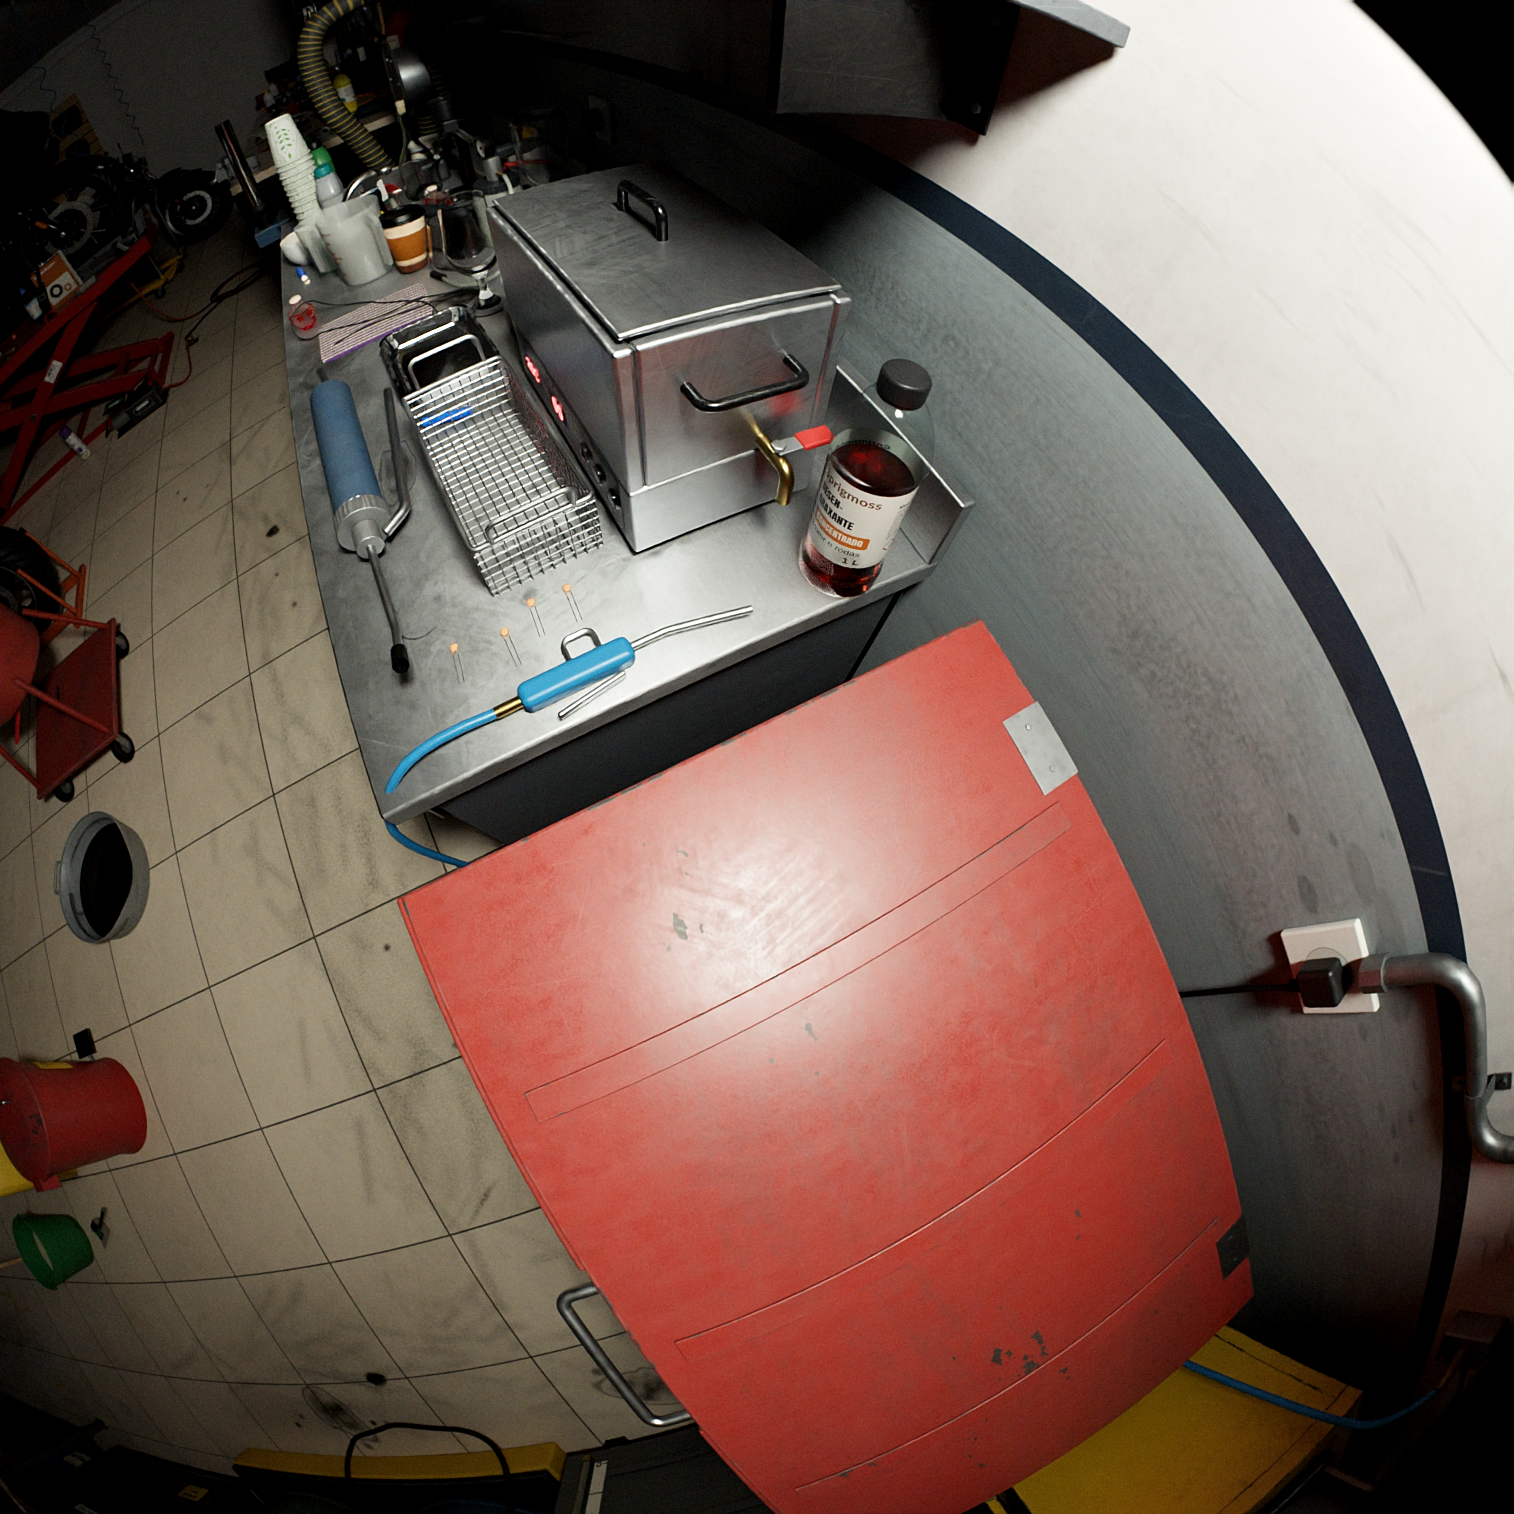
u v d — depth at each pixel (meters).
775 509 0.611
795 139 0.399
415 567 0.598
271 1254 1.087
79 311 1.382
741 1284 0.348
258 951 1.340
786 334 0.392
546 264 0.396
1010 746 0.462
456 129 0.715
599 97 0.595
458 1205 1.168
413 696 0.556
